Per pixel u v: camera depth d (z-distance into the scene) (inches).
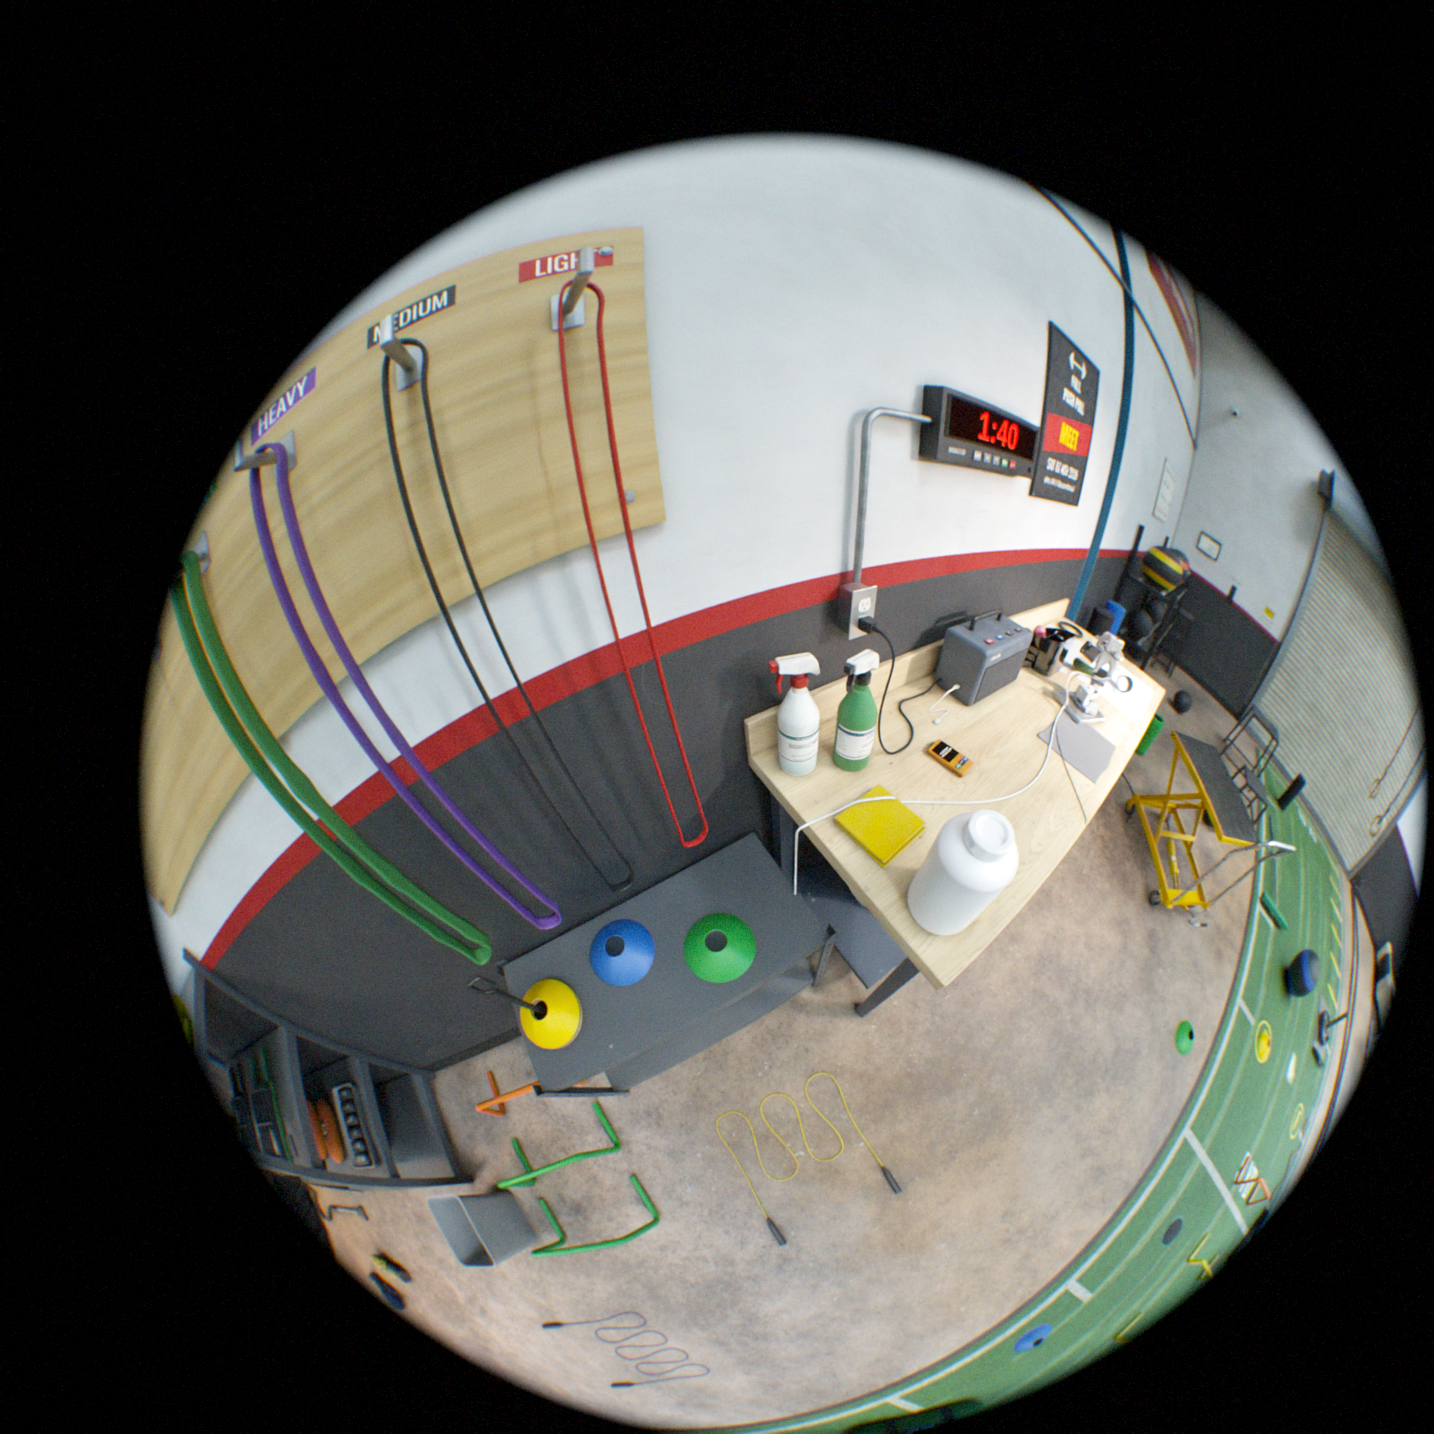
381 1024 26.34
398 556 10.54
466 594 14.44
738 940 36.79
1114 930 56.04
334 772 13.73
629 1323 15.22
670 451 16.24
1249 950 43.36
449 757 19.70
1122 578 73.93
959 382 19.46
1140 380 23.17
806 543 25.48
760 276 9.02
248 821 8.33
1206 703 108.85
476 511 12.05
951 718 39.96
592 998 33.54
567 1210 29.34
